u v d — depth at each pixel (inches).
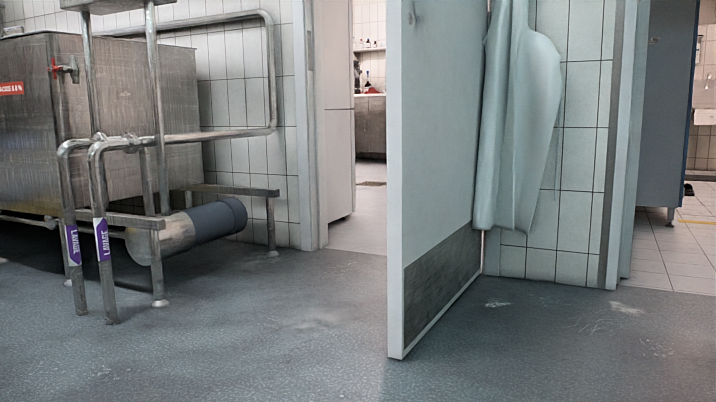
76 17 121.57
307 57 93.91
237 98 102.97
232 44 101.23
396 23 49.72
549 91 71.64
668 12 107.22
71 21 122.68
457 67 66.18
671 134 111.00
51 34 73.72
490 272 84.36
